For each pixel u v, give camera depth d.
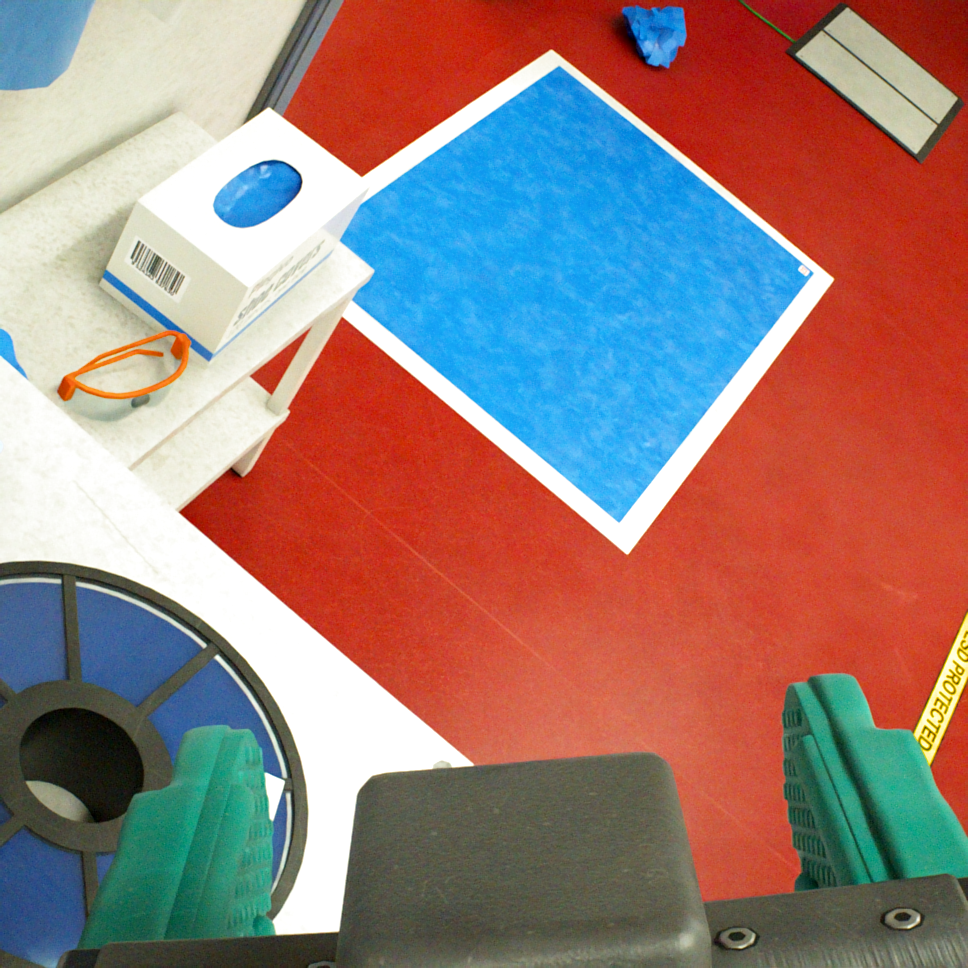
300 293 1.861
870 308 3.147
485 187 2.799
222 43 1.946
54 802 0.751
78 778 0.748
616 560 2.401
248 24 1.972
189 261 1.660
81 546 0.846
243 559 2.092
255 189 1.774
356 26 2.931
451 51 3.020
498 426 2.453
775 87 3.525
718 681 2.348
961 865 0.202
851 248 3.252
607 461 2.516
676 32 3.314
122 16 1.657
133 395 1.602
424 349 2.480
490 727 2.111
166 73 1.866
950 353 3.189
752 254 3.057
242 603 0.872
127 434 1.624
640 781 0.166
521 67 3.095
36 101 1.627
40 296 1.679
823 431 2.829
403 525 2.253
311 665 0.868
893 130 3.657
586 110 3.097
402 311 2.509
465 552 2.275
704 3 3.619
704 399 2.720
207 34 1.886
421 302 2.542
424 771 0.172
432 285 2.578
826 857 0.232
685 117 3.261
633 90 3.232
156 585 0.853
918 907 0.178
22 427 0.873
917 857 0.205
